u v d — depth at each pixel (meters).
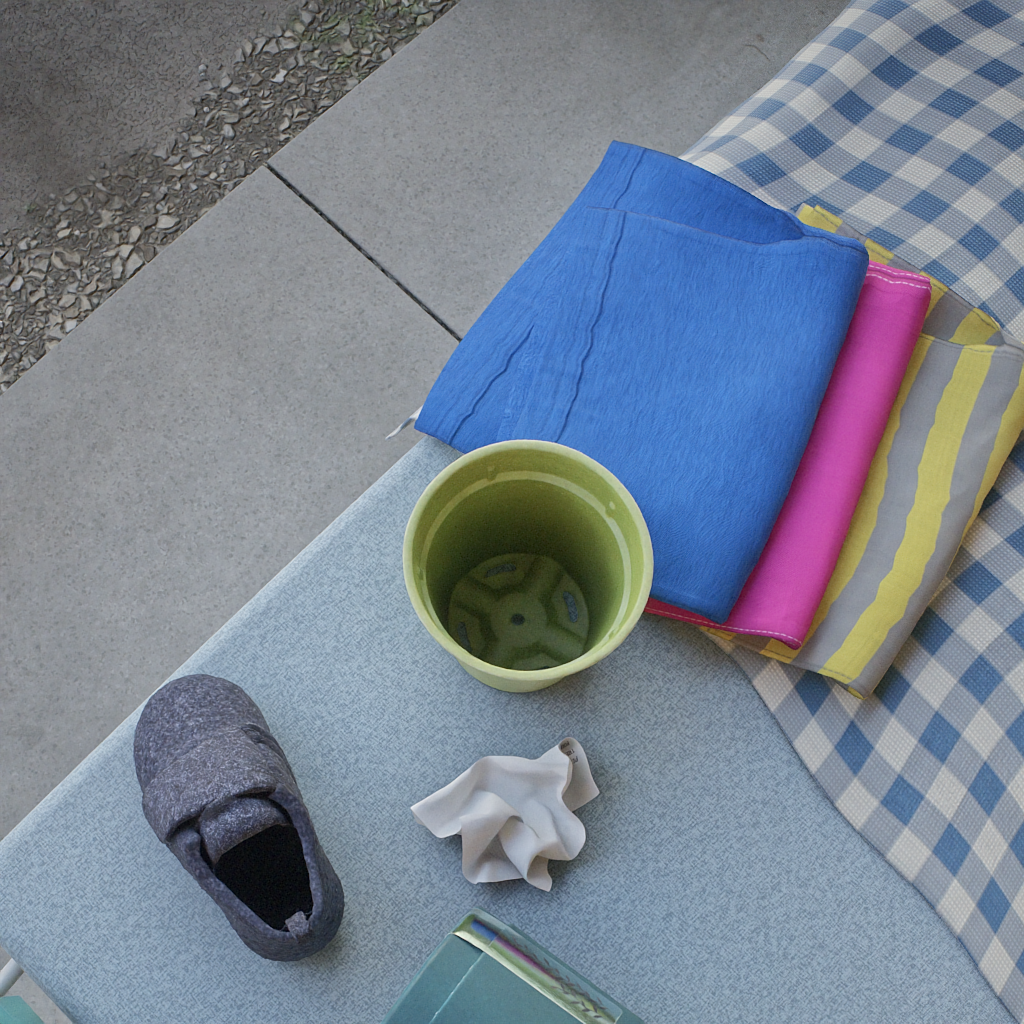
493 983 0.666
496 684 0.757
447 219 1.764
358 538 0.784
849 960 0.759
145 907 0.752
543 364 0.781
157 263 1.746
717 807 0.769
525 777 0.758
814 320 0.771
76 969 0.747
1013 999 0.757
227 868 0.751
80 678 1.668
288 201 1.762
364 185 1.768
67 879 0.753
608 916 0.759
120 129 1.777
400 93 1.789
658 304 0.782
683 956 0.757
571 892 0.760
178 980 0.748
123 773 0.762
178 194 1.765
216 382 1.725
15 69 1.787
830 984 0.757
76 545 1.691
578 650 0.774
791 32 1.819
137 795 0.761
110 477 1.704
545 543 0.770
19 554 1.688
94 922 0.751
